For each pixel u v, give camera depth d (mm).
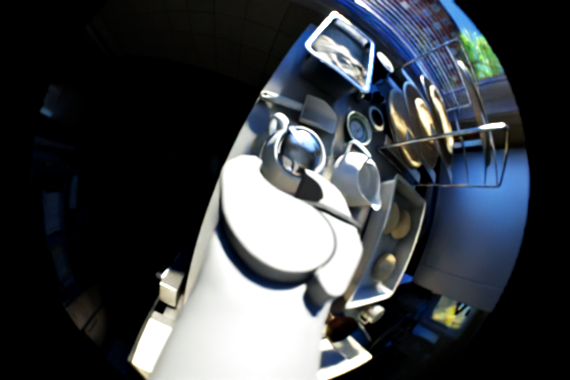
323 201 84
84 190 494
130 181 846
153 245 902
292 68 308
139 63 765
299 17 391
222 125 1081
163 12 293
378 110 364
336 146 341
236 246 50
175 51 716
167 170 958
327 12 315
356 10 259
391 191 323
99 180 709
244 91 1123
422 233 622
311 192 116
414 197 374
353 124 348
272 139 195
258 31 525
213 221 264
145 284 831
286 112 304
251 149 284
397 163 423
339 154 343
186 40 605
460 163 481
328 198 88
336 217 73
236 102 1107
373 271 382
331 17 238
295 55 311
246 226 53
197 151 1030
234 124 1108
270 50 654
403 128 380
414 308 1305
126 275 760
